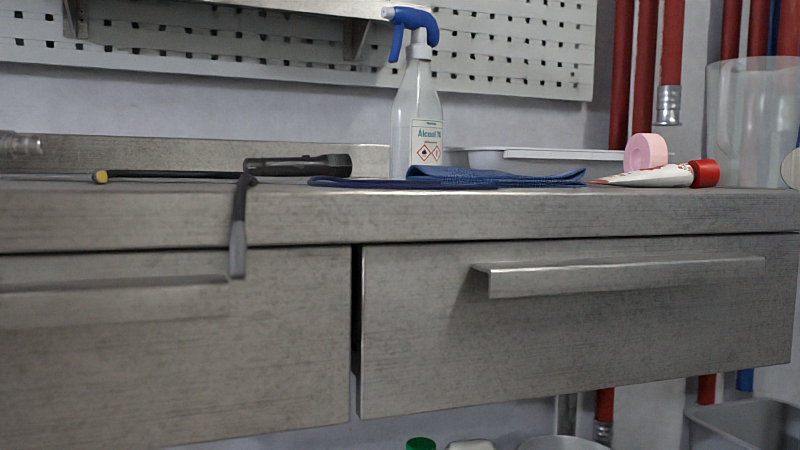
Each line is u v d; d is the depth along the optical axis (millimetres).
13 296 360
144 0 904
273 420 458
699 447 1020
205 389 438
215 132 985
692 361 603
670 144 1318
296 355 459
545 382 543
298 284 455
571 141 1228
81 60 882
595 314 555
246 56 962
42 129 899
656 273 532
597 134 1248
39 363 398
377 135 1082
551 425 1278
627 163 807
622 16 1177
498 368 524
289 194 434
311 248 456
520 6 1124
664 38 1067
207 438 442
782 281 637
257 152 991
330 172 918
